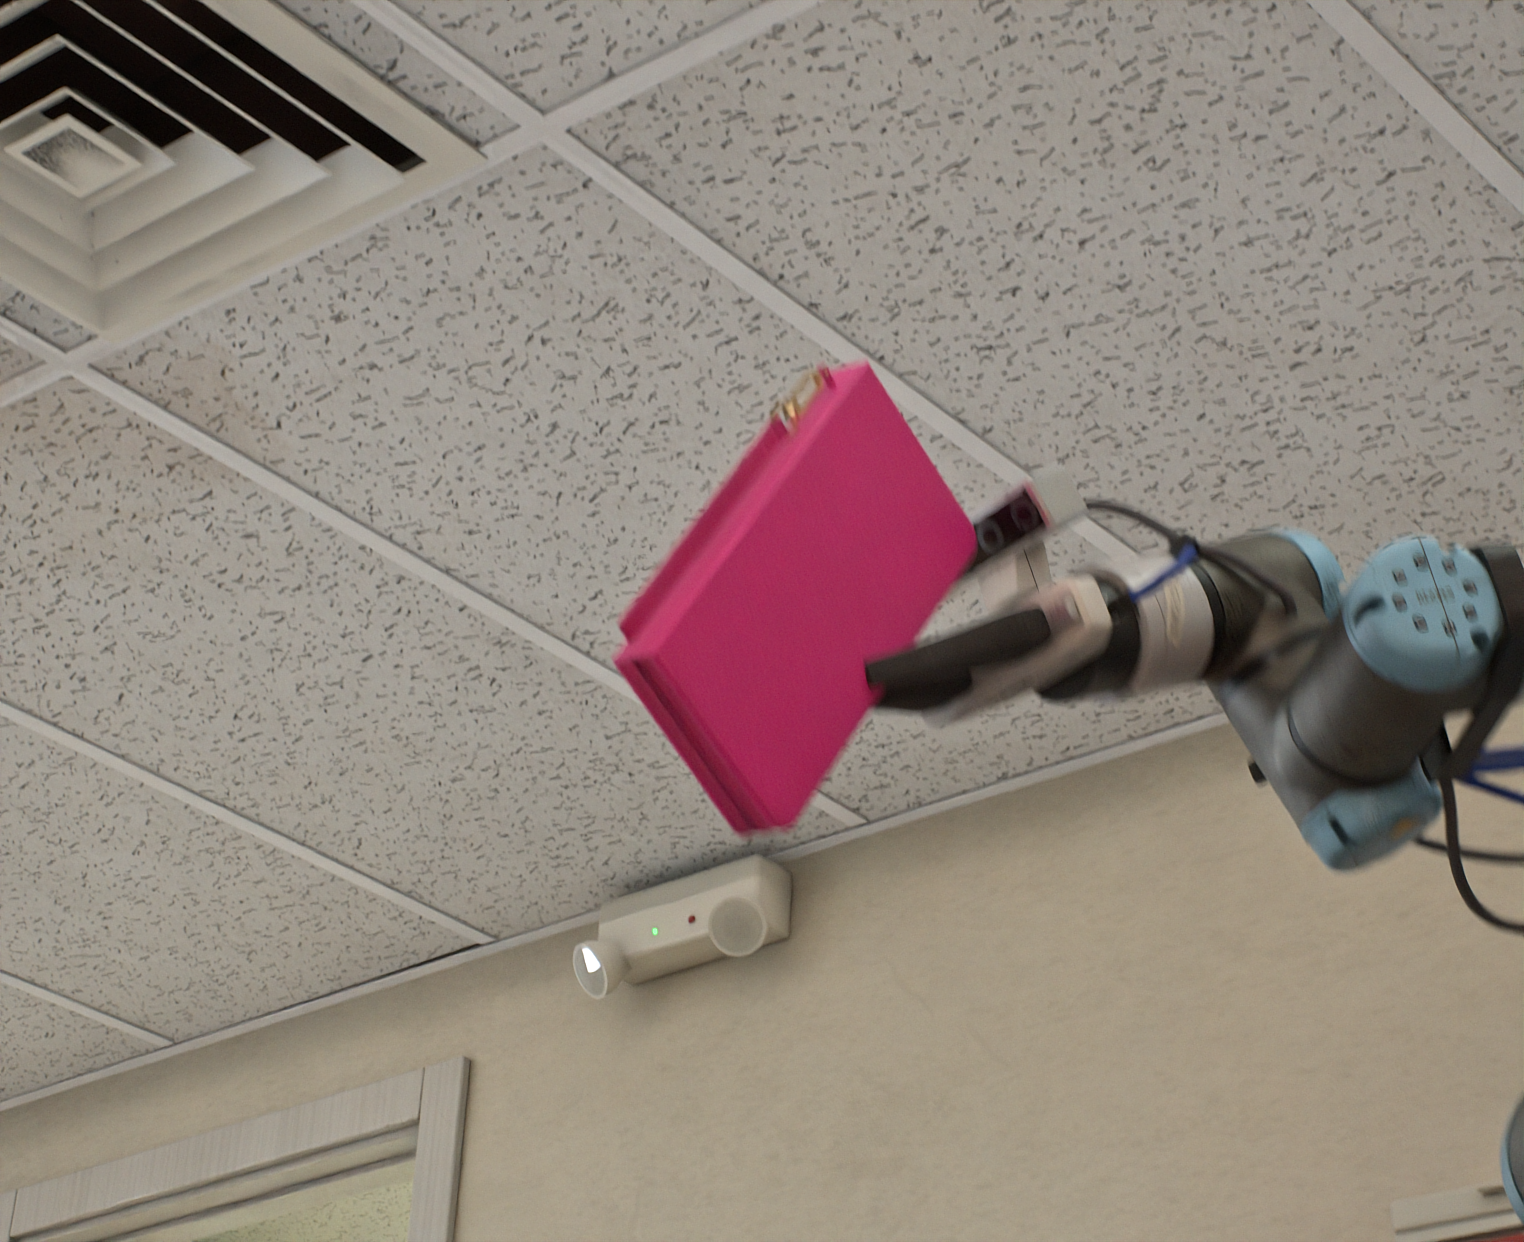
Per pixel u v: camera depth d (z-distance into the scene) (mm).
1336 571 1549
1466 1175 3283
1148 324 3035
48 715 3807
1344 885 3515
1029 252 2946
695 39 2705
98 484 3360
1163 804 3717
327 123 2769
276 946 4362
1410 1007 3401
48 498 3388
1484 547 1400
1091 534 3359
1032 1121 3656
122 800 3996
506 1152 4176
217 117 3097
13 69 2747
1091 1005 3668
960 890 3861
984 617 3520
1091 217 2897
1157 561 1496
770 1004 3984
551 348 3109
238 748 3861
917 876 3914
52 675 3721
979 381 3131
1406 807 1475
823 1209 3800
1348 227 2898
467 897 4203
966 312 3032
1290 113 2766
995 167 2842
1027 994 3733
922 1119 3758
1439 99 2737
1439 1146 3315
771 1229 3838
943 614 3517
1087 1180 3575
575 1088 4143
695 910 4030
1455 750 1447
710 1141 3957
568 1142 4112
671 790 3916
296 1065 4511
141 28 3137
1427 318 3012
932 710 1465
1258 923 3566
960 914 3846
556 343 3101
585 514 3365
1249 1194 3436
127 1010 4565
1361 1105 3392
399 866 4129
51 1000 4529
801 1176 3841
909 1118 3771
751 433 3221
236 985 4478
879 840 3978
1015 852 3830
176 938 4347
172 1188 4548
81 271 2977
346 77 2756
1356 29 2665
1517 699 1421
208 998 4519
